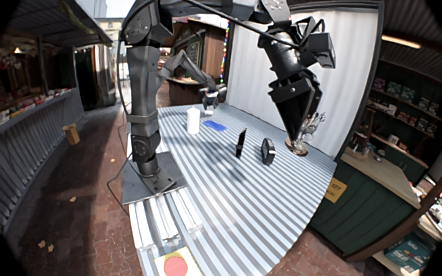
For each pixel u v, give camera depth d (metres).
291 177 0.461
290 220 0.292
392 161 0.977
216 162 0.510
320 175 0.473
